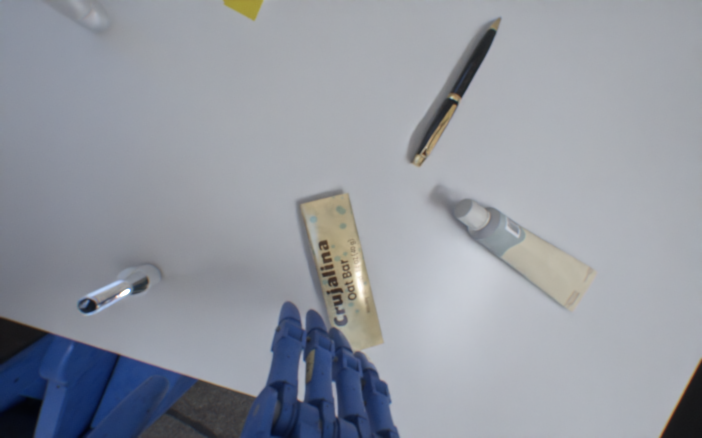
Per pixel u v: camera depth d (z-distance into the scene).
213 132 0.195
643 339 0.269
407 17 0.206
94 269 0.194
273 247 0.210
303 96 0.201
